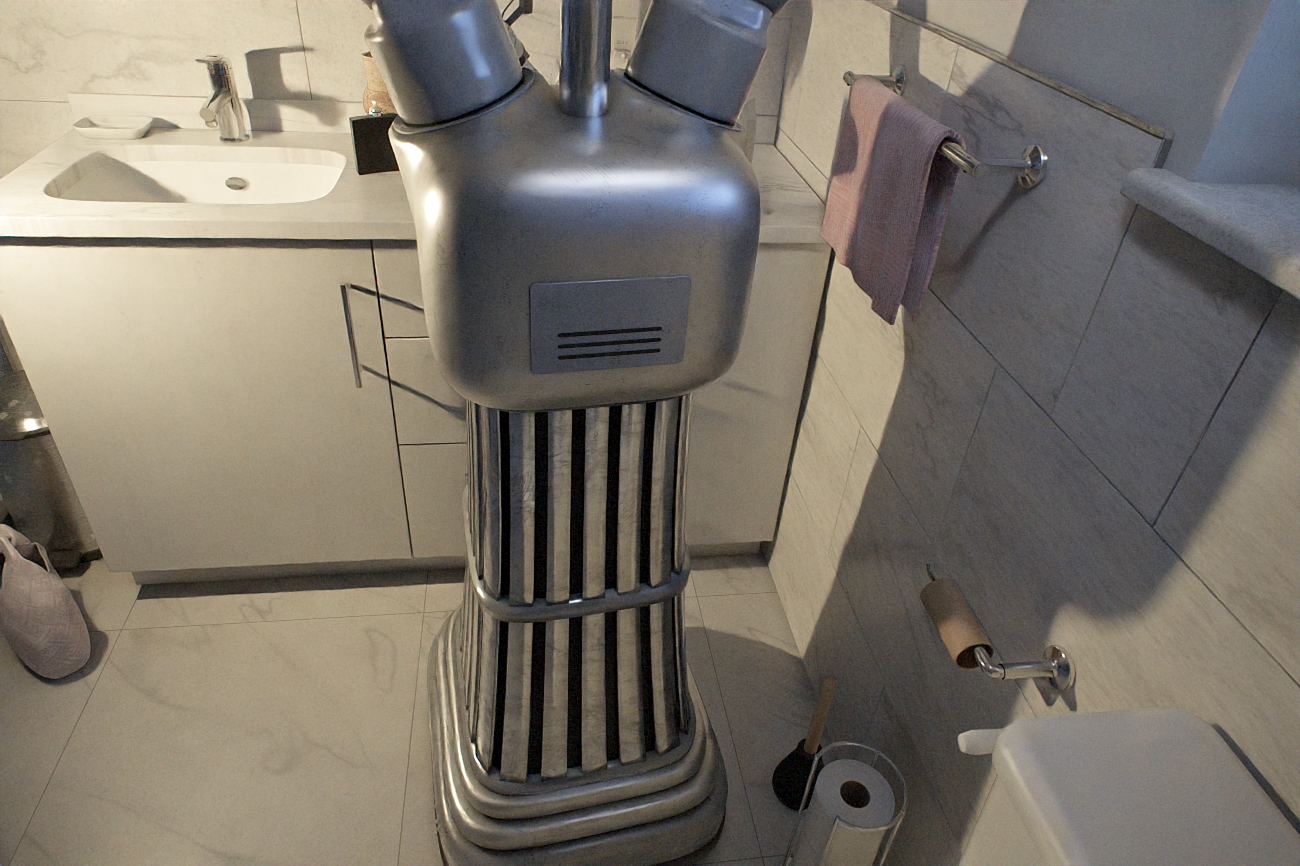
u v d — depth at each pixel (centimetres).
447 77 80.9
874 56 133.6
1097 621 85.1
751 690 169.5
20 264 132.7
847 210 123.5
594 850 126.9
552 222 77.8
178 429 153.7
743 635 181.3
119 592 179.4
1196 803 63.4
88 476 156.8
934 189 104.4
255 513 167.0
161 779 145.7
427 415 159.4
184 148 158.9
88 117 161.4
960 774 113.0
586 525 105.0
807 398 169.2
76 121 163.4
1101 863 59.1
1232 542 68.6
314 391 153.1
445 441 163.5
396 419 159.0
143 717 155.3
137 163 158.9
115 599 177.8
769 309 156.5
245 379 149.8
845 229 121.7
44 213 128.5
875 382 136.6
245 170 163.0
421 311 146.9
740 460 176.7
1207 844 60.7
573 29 81.1
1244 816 62.8
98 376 145.5
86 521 181.2
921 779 124.3
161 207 133.5
